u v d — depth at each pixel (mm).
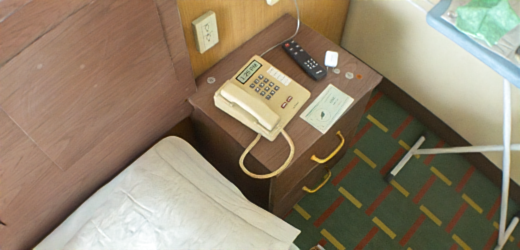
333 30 1649
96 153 991
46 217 1005
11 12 546
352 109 1154
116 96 895
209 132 1246
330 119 1061
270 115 1009
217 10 1015
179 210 868
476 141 1501
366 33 1628
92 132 918
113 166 1088
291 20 1249
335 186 1615
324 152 1265
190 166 1006
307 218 1563
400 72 1625
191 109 1187
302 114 1077
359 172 1634
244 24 1151
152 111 1049
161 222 853
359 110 1236
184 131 1339
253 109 1007
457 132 1568
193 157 1081
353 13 1603
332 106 1080
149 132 1107
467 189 1553
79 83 780
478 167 1582
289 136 1050
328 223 1546
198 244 825
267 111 1011
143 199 880
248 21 1154
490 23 843
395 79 1682
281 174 1009
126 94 917
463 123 1503
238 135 1063
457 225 1487
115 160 1076
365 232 1516
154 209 867
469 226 1479
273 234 896
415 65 1521
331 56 1124
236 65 1174
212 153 1400
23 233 970
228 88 1033
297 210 1582
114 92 881
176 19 865
